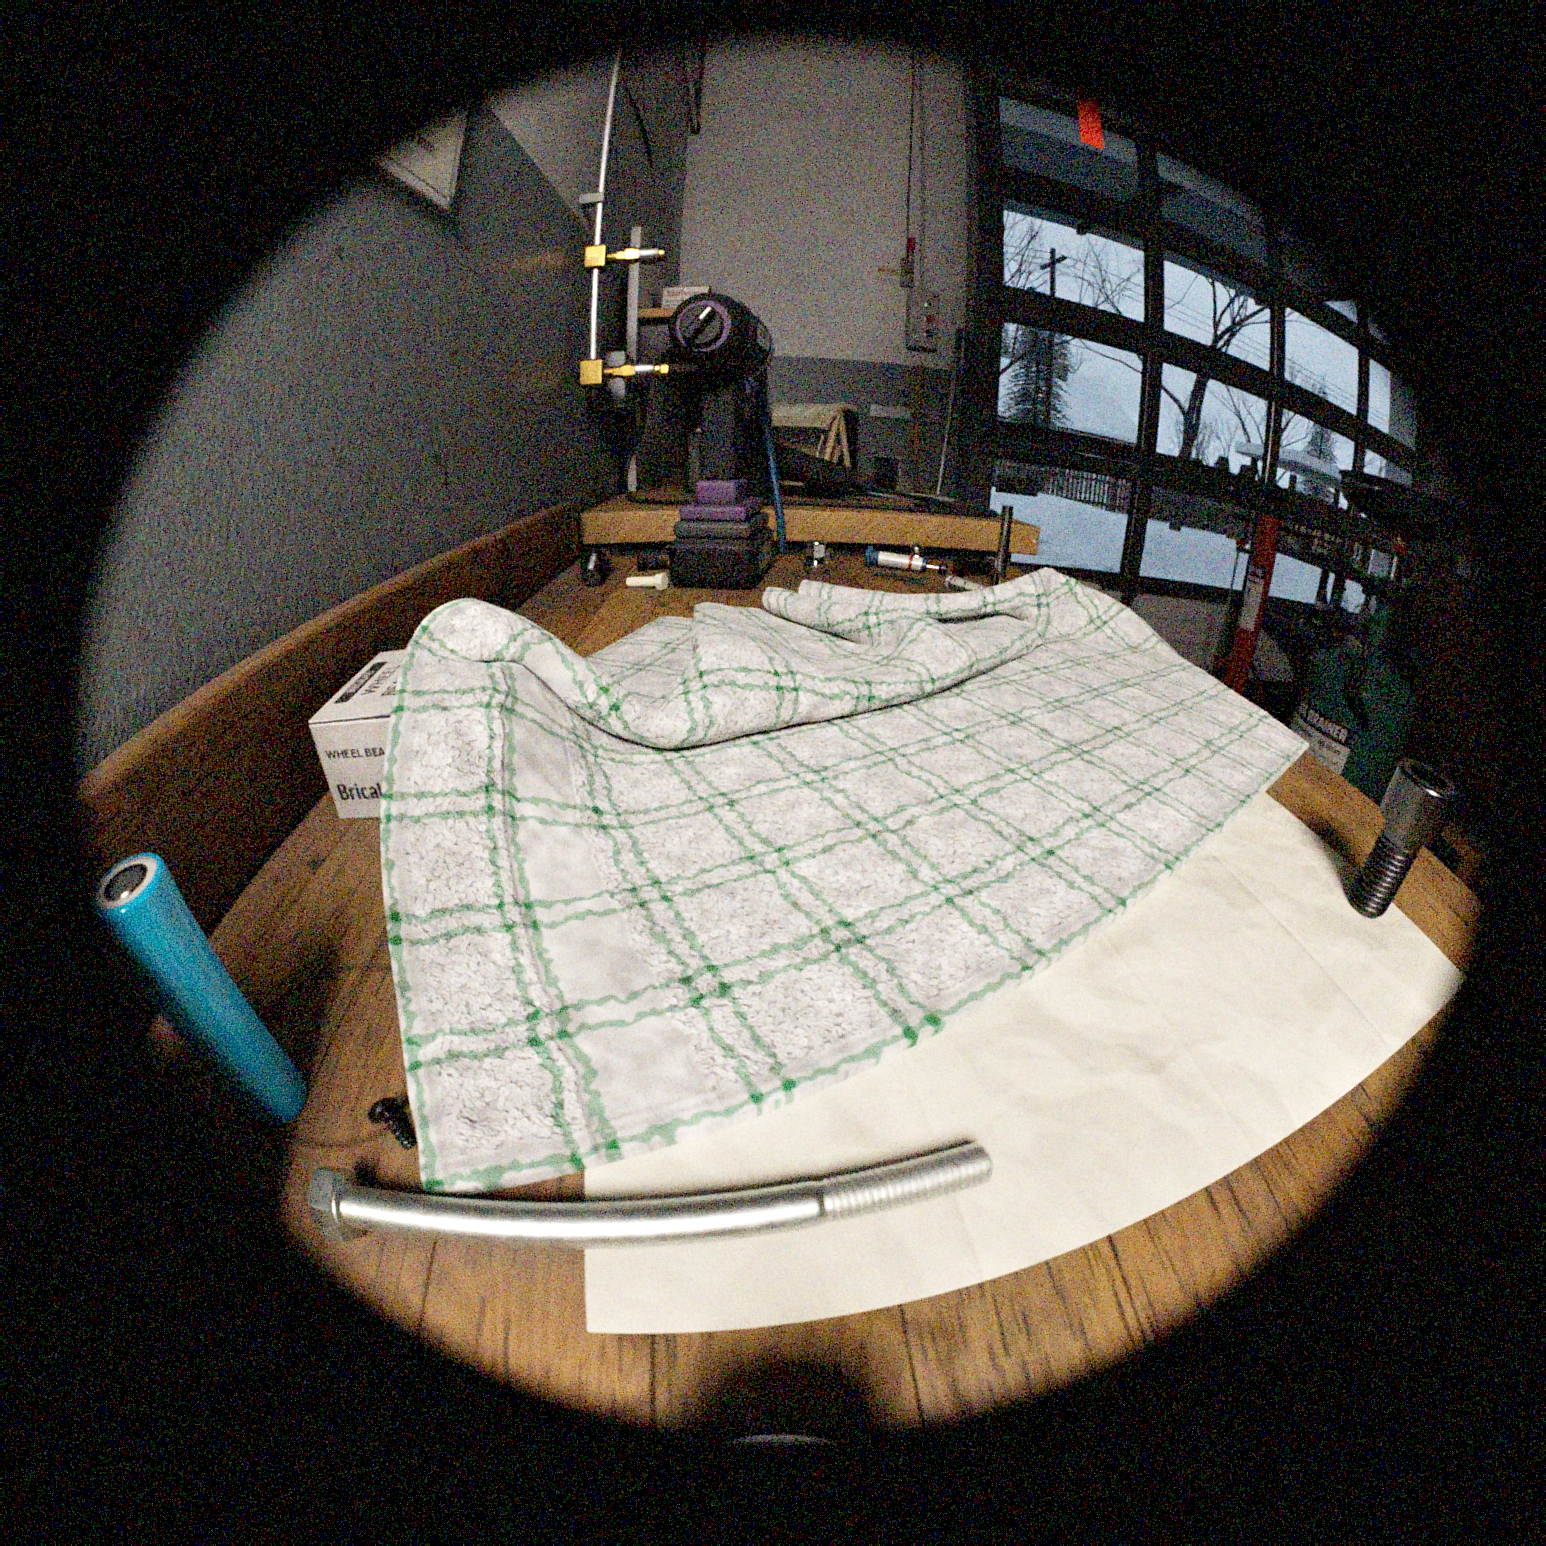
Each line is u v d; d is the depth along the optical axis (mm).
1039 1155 106
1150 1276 74
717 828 211
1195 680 370
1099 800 232
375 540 286
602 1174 102
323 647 219
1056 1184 99
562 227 501
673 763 251
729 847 202
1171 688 355
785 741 271
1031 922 170
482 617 226
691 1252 88
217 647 169
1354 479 983
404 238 233
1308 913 167
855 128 1398
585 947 157
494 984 141
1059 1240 87
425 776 174
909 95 1319
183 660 149
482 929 154
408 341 277
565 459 663
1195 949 160
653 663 355
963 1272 83
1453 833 1111
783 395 1876
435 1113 105
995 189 1482
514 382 467
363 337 230
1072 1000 147
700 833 208
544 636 233
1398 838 146
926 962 157
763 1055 130
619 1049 129
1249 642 1806
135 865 73
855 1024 139
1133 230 1534
